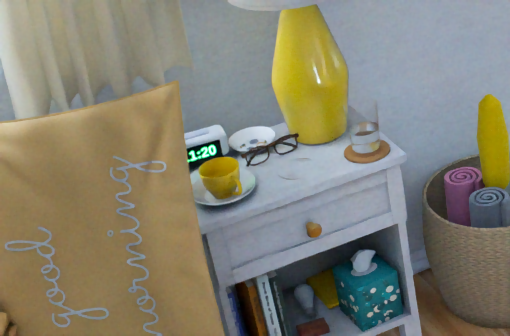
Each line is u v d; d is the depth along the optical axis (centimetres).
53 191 186.2
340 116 245.1
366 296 254.6
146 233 192.6
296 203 231.8
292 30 234.1
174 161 197.9
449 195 282.1
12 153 184.6
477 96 295.4
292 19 233.5
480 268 270.6
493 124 269.4
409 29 276.5
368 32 270.7
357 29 268.8
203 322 200.0
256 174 236.9
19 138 185.9
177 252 196.9
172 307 195.8
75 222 188.0
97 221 189.6
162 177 196.1
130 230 191.3
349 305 259.2
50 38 206.4
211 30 248.8
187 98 252.2
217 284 231.0
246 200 227.8
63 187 187.2
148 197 194.0
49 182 185.8
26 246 184.3
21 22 203.7
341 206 238.9
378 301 257.3
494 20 288.6
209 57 251.2
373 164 236.8
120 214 190.9
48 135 188.9
